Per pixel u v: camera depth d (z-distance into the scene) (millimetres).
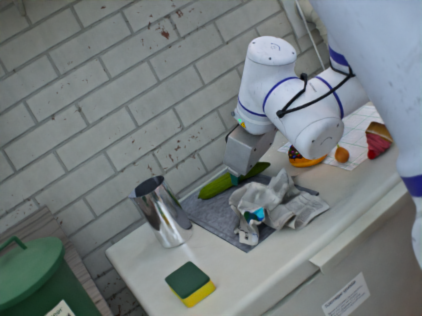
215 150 1478
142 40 1348
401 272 1014
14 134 1250
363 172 1034
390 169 992
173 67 1393
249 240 993
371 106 1285
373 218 910
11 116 1241
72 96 1296
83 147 1326
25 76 1241
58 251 868
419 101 493
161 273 1065
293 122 928
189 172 1455
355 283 961
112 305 1418
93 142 1334
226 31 1440
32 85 1251
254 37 1477
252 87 1014
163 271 1069
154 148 1404
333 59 933
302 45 1546
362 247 954
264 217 994
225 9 1429
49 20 1244
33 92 1255
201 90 1435
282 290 885
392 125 536
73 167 1322
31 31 1231
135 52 1345
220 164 1490
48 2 1236
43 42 1247
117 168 1370
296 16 1510
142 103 1372
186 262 996
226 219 1131
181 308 922
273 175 1220
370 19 498
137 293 1039
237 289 896
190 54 1407
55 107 1282
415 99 495
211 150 1473
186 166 1449
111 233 1388
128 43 1334
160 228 1120
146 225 1306
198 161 1461
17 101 1242
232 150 1130
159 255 1138
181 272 972
